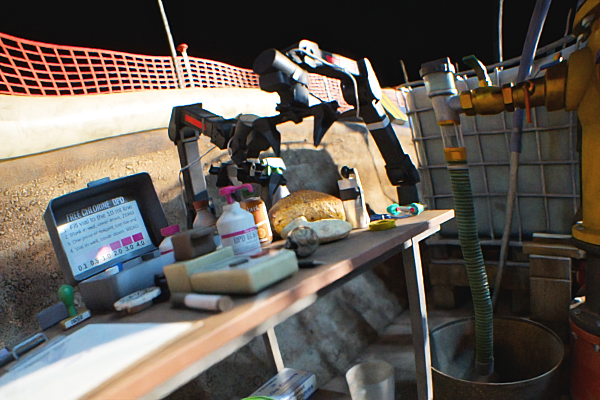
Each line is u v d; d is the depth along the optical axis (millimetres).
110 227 802
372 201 2626
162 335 384
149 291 584
